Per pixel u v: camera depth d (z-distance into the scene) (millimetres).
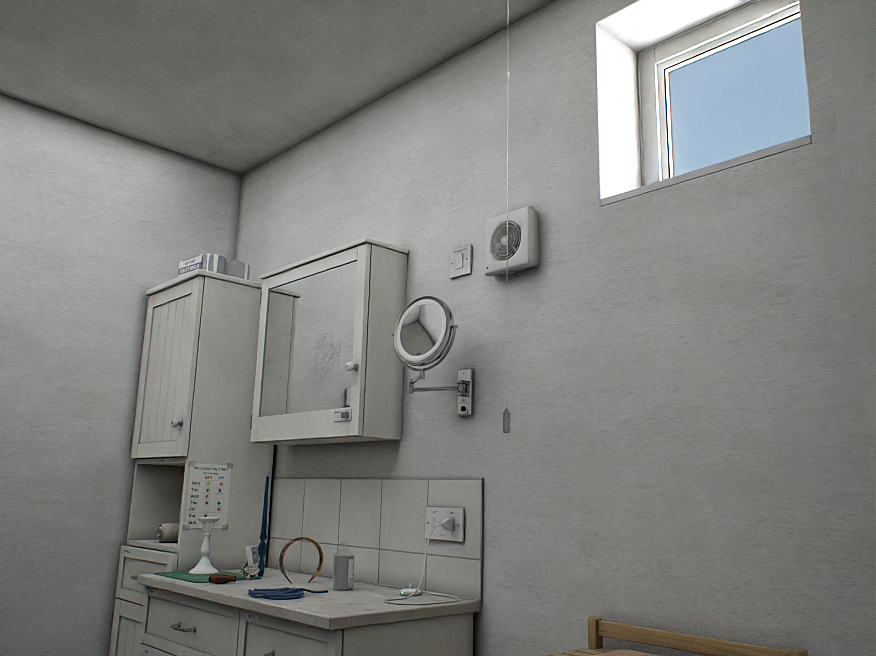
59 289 2730
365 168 2643
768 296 1526
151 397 2771
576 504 1776
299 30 2275
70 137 2835
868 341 1378
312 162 2910
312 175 2894
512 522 1905
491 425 2012
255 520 2644
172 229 3065
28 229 2686
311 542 2254
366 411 2187
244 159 3170
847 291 1419
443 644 1841
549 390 1890
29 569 2536
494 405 2016
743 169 1612
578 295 1875
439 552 2061
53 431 2649
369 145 2648
